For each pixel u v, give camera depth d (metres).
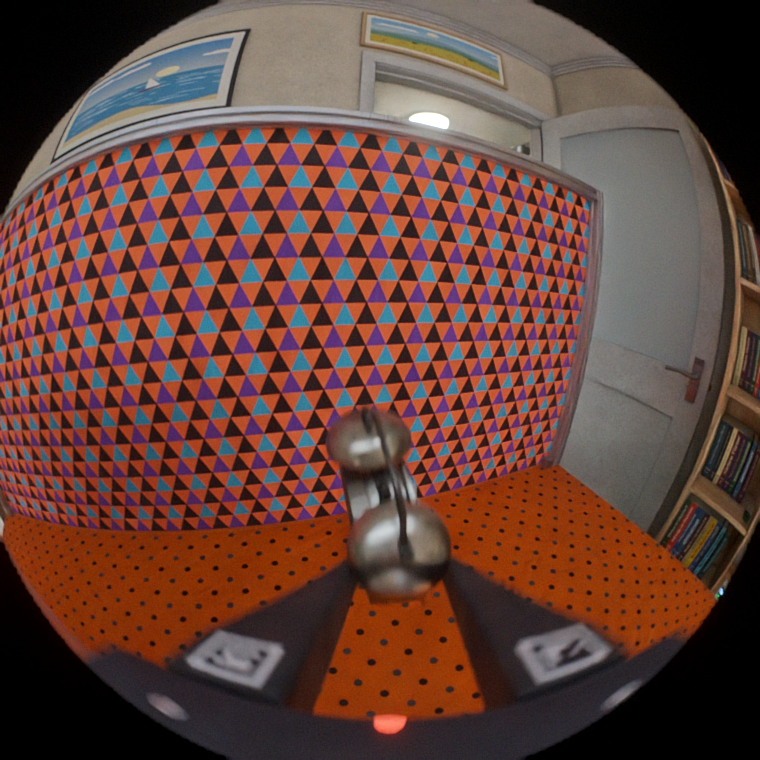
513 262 0.586
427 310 0.563
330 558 0.544
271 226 0.434
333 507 0.649
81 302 0.360
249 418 0.525
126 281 0.383
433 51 0.802
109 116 0.516
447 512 0.674
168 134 0.314
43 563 0.302
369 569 0.119
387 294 0.530
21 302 0.297
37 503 0.401
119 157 0.301
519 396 0.713
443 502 0.707
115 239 0.353
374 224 0.482
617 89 0.648
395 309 0.543
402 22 0.702
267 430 0.543
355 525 0.135
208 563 0.491
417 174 0.471
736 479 0.462
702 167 0.401
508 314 0.623
